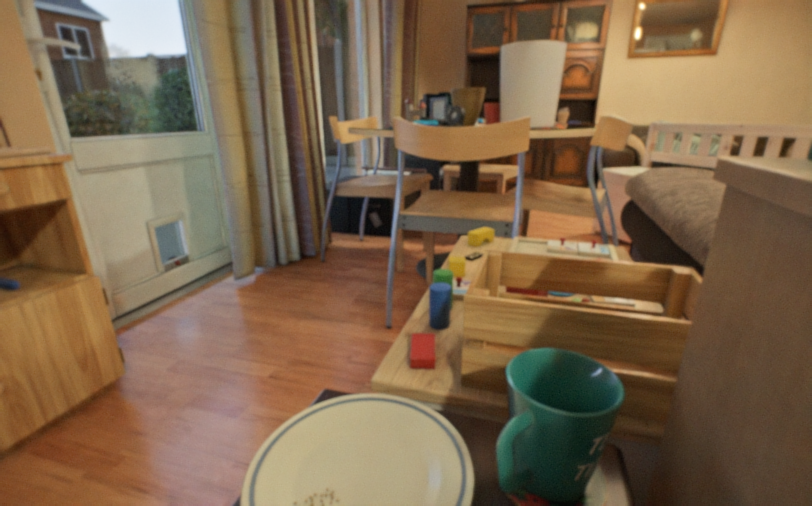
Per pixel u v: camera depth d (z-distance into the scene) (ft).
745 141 7.341
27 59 3.984
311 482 1.169
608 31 12.083
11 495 3.051
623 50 13.029
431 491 1.130
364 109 12.966
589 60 12.369
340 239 9.265
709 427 1.002
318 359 4.727
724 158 0.990
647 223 3.123
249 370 4.529
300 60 7.204
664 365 1.362
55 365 3.509
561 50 5.025
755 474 0.801
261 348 4.955
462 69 14.540
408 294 6.419
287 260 7.574
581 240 9.102
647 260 2.932
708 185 2.889
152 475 3.214
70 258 3.756
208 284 6.837
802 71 11.970
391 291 5.269
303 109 7.340
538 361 1.223
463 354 1.580
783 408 0.737
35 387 3.377
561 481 1.058
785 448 0.722
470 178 6.764
